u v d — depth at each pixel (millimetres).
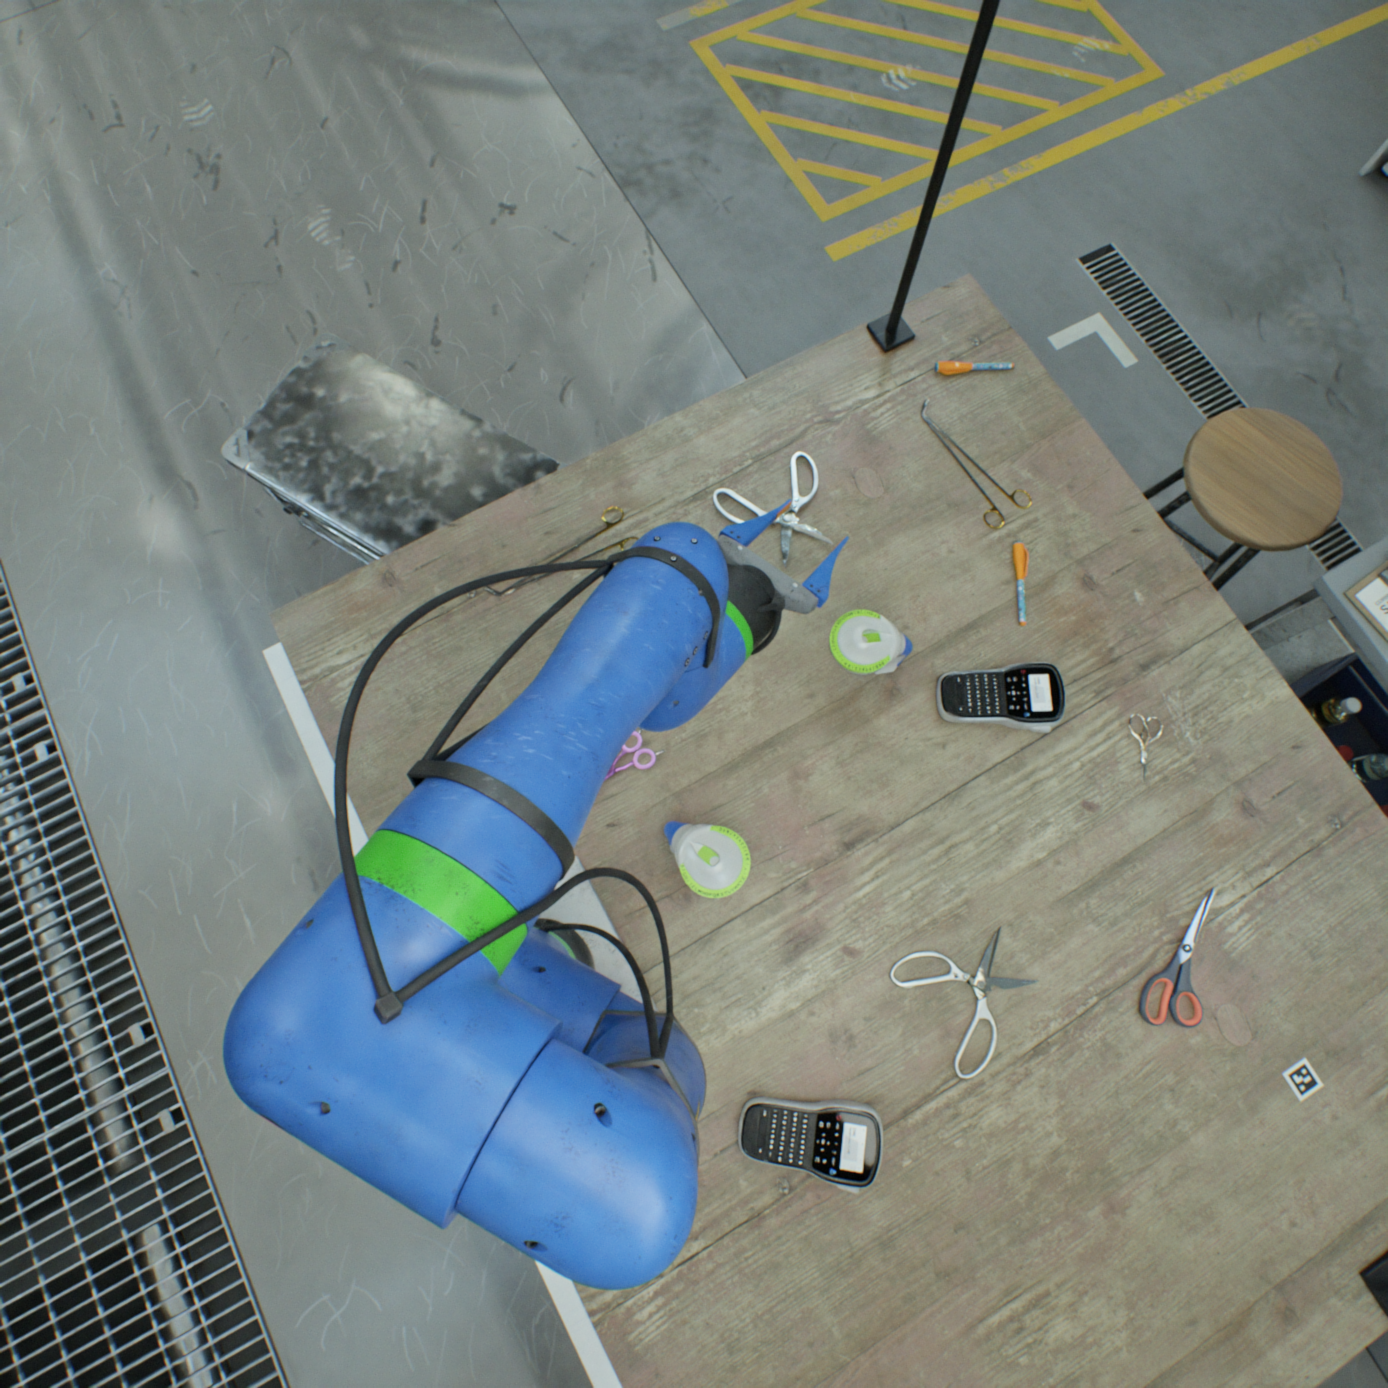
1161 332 2382
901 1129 1014
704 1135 1011
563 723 567
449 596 588
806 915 1083
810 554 1220
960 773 1135
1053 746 1146
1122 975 1065
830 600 1201
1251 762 1142
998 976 1064
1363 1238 983
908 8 2713
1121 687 1169
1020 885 1095
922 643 1185
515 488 1828
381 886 465
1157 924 1082
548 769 541
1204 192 2514
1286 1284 969
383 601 1196
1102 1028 1047
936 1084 1028
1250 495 1538
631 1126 431
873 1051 1039
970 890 1093
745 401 1289
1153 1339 953
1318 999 1057
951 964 1058
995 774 1135
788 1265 973
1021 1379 942
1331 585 1229
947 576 1213
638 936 1074
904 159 2535
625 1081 466
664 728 811
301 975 432
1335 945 1076
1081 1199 994
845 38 2673
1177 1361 947
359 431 1864
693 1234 981
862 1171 958
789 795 1125
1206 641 1189
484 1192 409
